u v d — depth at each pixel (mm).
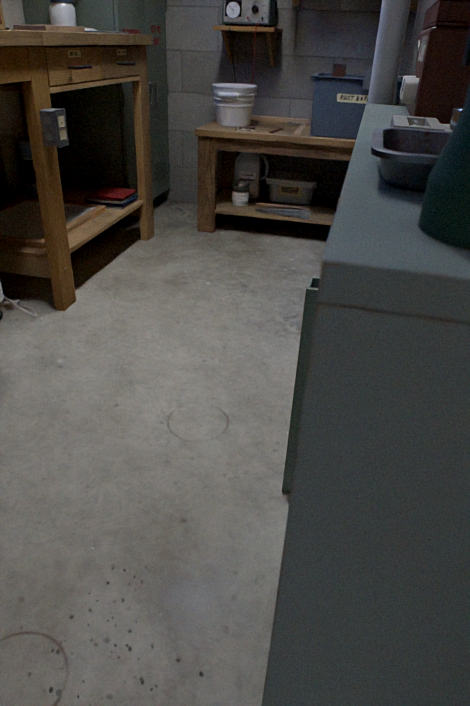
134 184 2640
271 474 1213
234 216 2943
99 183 2607
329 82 2230
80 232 2022
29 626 880
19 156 2429
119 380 1519
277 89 2728
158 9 2572
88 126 2472
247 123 2550
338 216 248
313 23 2536
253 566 999
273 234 2696
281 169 2932
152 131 2750
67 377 1523
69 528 1060
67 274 1860
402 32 699
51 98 2447
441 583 270
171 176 3111
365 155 387
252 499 1145
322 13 2505
